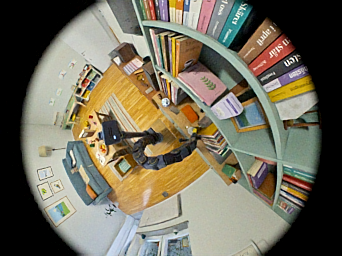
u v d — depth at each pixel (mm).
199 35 80
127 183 1447
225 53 84
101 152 932
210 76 313
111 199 1492
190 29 76
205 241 255
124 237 668
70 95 934
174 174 1405
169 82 438
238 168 623
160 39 167
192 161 1390
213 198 748
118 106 1413
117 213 1303
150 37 174
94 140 949
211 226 396
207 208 666
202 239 293
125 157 1176
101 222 676
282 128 72
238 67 88
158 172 1414
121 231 799
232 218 332
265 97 76
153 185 1425
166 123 1392
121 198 1471
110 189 1354
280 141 74
